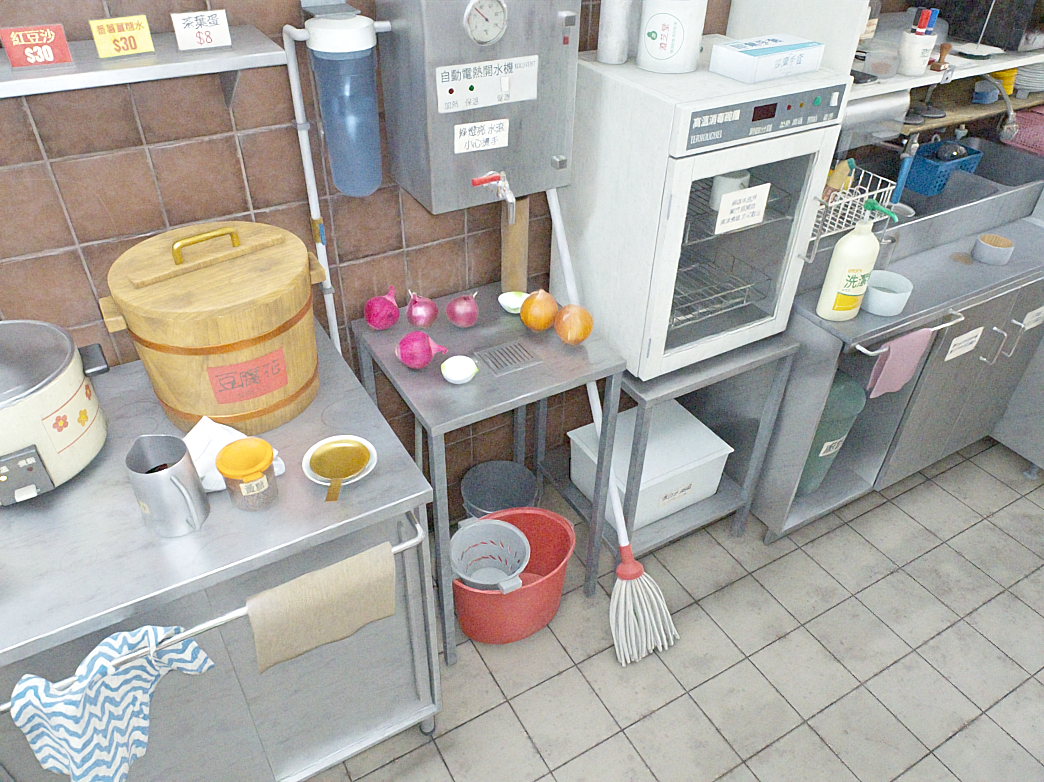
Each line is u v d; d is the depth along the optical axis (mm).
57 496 1227
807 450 1984
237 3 1283
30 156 1252
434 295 1818
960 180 2273
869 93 1656
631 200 1545
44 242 1332
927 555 2252
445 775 1717
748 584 2157
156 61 1111
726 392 2195
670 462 2057
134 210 1378
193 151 1374
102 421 1300
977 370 2212
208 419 1304
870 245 1701
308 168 1463
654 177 1461
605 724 1819
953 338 2016
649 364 1682
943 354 2038
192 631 1090
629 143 1497
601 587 2139
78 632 1049
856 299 1776
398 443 1343
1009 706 1874
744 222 1584
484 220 1774
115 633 1084
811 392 1908
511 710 1843
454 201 1441
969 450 2629
